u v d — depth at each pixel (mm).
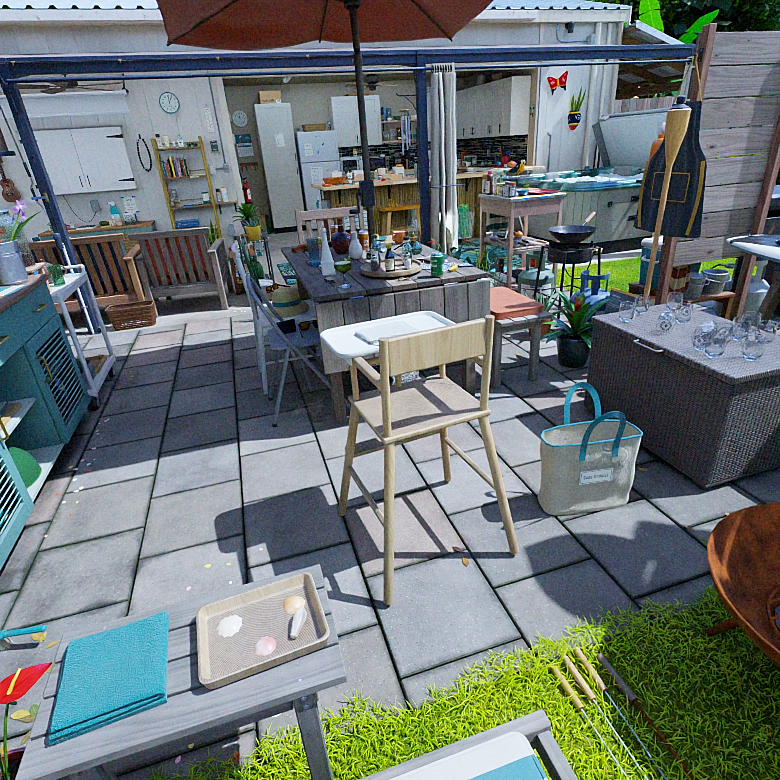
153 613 1150
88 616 1702
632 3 15784
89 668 1000
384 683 1426
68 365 2898
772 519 1466
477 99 8871
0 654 1589
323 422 2811
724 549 1398
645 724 1274
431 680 1425
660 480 2167
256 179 9472
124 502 2261
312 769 1097
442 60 4510
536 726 1018
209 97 6534
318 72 4227
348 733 1305
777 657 1072
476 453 2441
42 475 2299
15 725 1383
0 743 1342
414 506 2113
